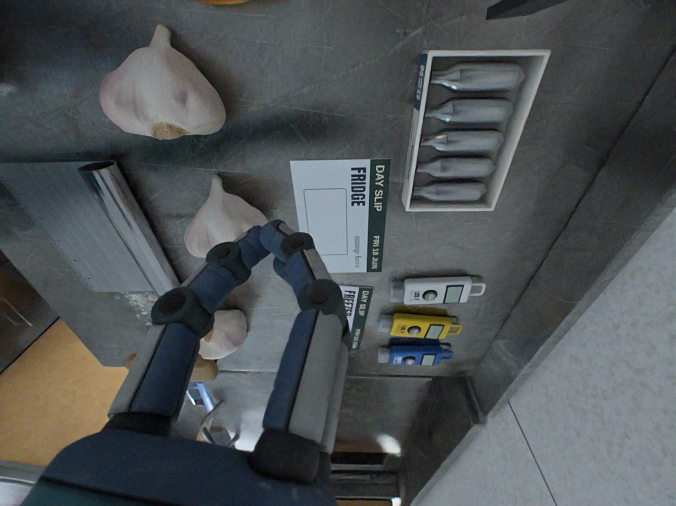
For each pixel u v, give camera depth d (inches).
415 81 7.79
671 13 6.90
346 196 9.84
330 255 11.45
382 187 9.63
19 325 51.88
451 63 7.44
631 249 8.40
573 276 10.14
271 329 14.56
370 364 16.55
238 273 4.90
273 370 16.99
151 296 13.09
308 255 4.04
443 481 22.76
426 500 26.47
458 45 7.30
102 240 11.04
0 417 33.20
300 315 3.37
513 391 13.71
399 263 11.81
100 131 8.63
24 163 9.17
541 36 7.18
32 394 35.62
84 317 14.03
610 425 9.40
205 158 9.13
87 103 8.16
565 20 6.99
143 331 14.71
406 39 7.23
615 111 8.24
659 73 7.66
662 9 6.85
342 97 8.04
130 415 3.12
